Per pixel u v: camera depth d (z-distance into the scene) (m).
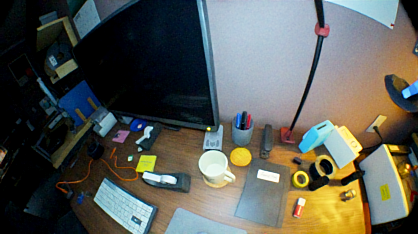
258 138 0.481
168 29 0.167
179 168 0.433
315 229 0.195
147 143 0.493
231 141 0.492
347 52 0.201
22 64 0.697
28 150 0.788
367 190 0.233
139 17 0.158
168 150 0.499
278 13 0.227
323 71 0.277
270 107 0.450
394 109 0.173
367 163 0.285
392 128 0.212
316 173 0.295
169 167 0.440
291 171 0.354
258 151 0.439
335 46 0.211
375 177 0.213
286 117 0.455
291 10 0.207
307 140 0.356
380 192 0.158
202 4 0.129
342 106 0.314
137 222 0.273
